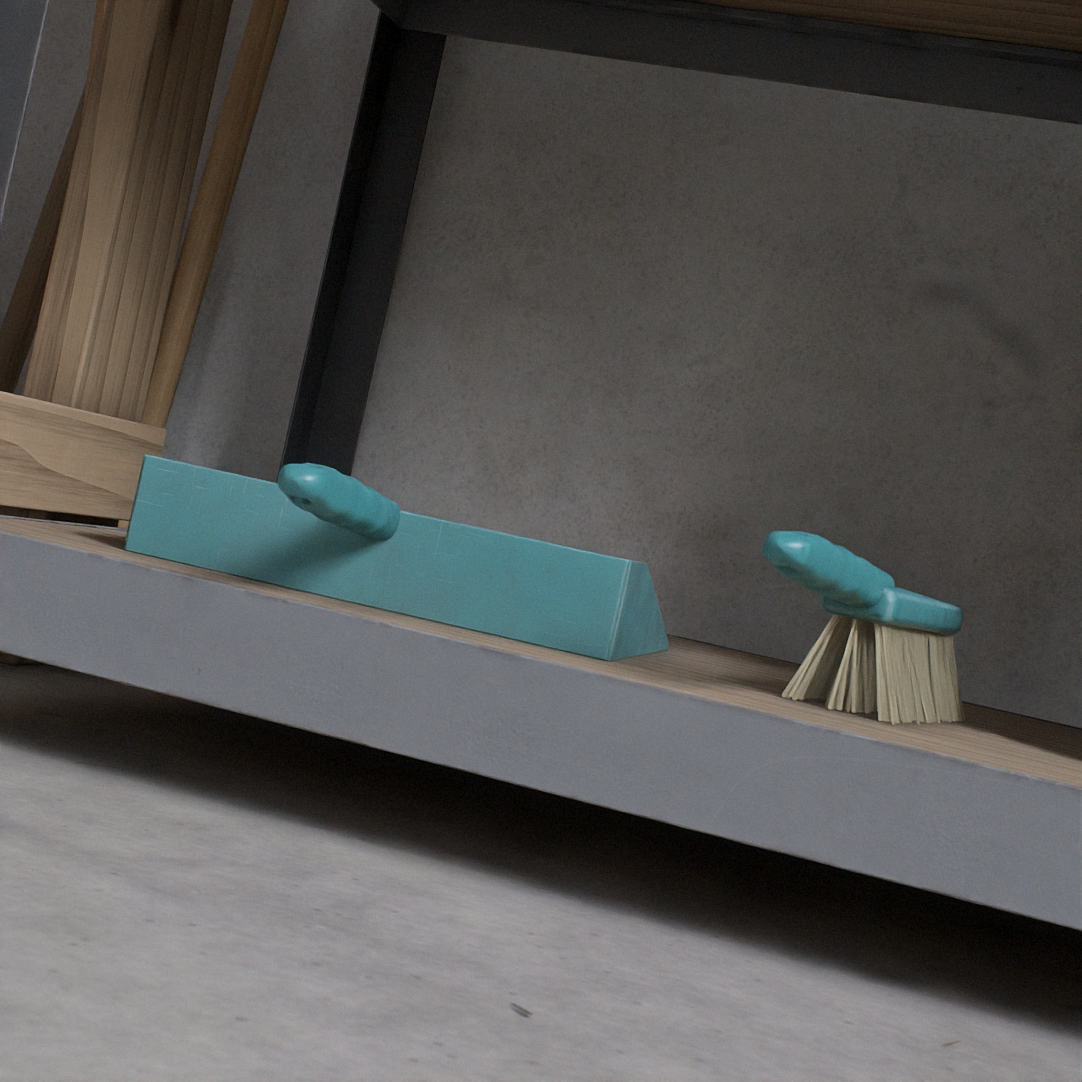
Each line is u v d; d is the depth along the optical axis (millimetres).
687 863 944
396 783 998
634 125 1310
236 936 611
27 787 779
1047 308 1228
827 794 724
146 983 537
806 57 1224
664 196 1301
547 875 831
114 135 1137
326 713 780
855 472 1254
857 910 914
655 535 1287
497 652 763
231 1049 494
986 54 1187
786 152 1280
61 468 1097
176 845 728
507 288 1327
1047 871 701
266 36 1280
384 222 1299
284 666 787
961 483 1235
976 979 807
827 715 804
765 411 1273
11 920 573
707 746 737
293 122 1379
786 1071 591
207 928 613
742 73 1235
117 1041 481
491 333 1328
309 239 1370
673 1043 595
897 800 717
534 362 1318
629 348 1301
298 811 856
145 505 891
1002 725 1015
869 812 719
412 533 865
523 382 1319
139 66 1136
